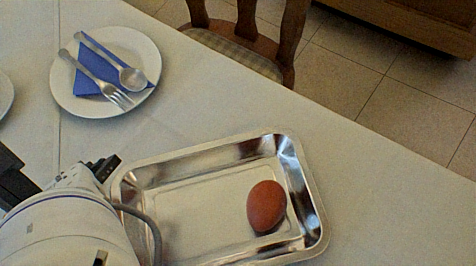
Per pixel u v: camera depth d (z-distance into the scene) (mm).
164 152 684
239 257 586
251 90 724
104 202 358
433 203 611
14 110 745
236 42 1144
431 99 1517
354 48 1646
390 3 1448
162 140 695
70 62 753
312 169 648
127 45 773
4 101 739
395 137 1463
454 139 1443
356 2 1527
